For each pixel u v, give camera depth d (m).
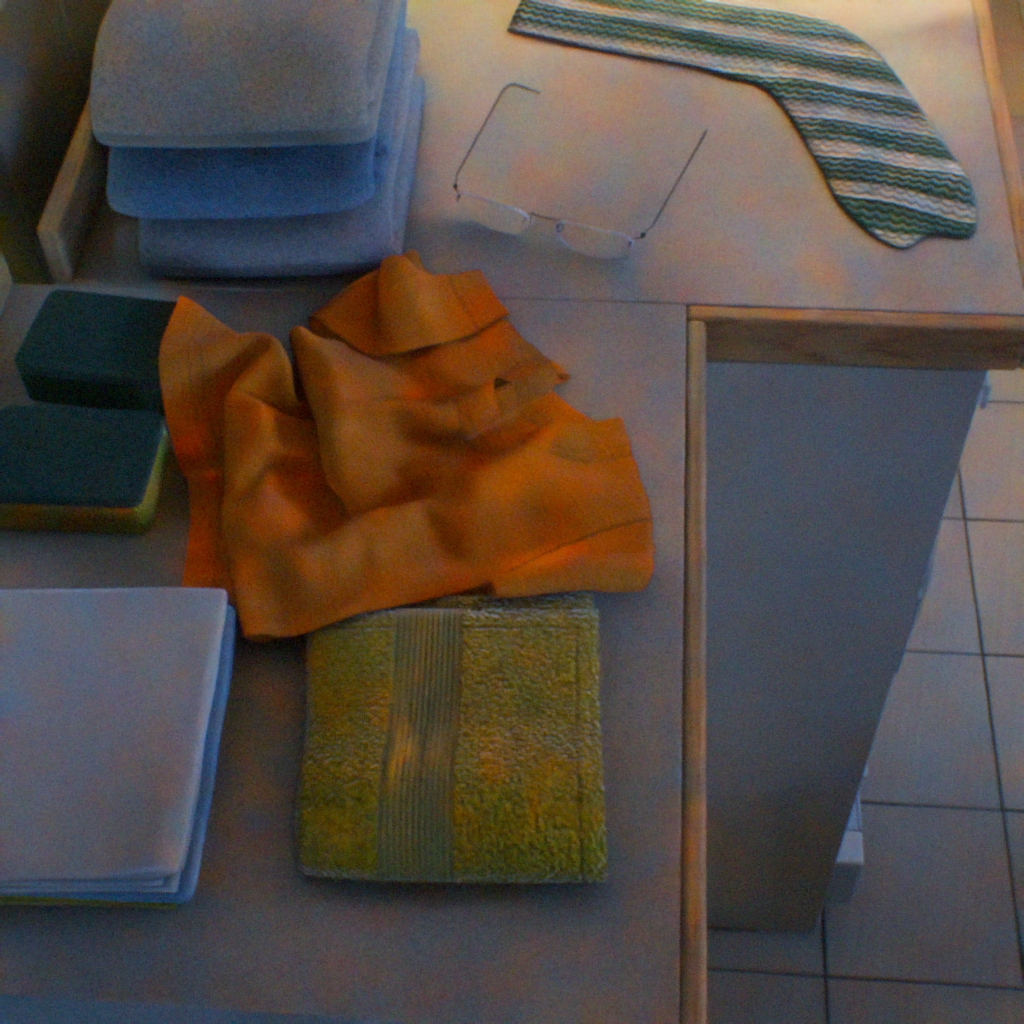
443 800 0.714
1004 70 2.524
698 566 0.827
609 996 0.684
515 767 0.722
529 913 0.710
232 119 0.873
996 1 2.641
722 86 1.079
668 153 1.037
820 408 0.995
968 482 2.000
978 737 1.771
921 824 1.707
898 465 1.033
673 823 0.735
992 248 0.970
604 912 0.709
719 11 1.127
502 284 0.965
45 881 0.695
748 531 1.102
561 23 1.125
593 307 0.950
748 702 1.283
